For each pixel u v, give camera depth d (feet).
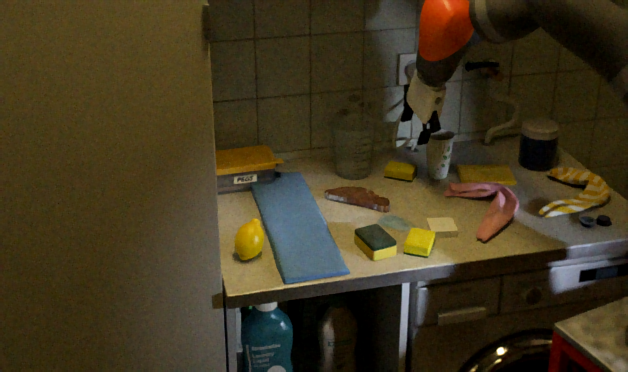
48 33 4.631
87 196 5.062
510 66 7.691
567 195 6.830
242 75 7.070
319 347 6.684
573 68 7.870
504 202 6.636
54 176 4.961
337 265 5.765
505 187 6.705
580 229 6.315
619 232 6.275
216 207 5.310
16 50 4.623
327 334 6.549
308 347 7.285
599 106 8.114
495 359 6.340
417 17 7.268
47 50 4.665
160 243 5.310
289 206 6.580
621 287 6.527
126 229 5.213
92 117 4.879
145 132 4.996
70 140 4.900
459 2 5.923
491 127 7.764
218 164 6.821
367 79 7.377
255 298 5.564
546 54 7.737
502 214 6.390
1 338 5.290
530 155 7.212
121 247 5.252
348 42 7.196
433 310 6.144
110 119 4.911
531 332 6.528
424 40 6.117
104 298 5.363
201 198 5.259
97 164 4.999
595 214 6.533
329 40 7.145
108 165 5.019
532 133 7.141
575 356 5.301
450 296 6.133
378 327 6.692
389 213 6.542
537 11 4.876
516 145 7.761
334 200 6.743
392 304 6.243
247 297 5.545
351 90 7.387
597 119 8.176
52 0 4.568
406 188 6.942
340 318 6.521
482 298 6.217
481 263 5.929
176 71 4.898
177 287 5.467
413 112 6.883
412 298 6.141
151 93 4.912
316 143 7.496
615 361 5.077
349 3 7.060
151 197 5.171
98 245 5.207
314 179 7.096
